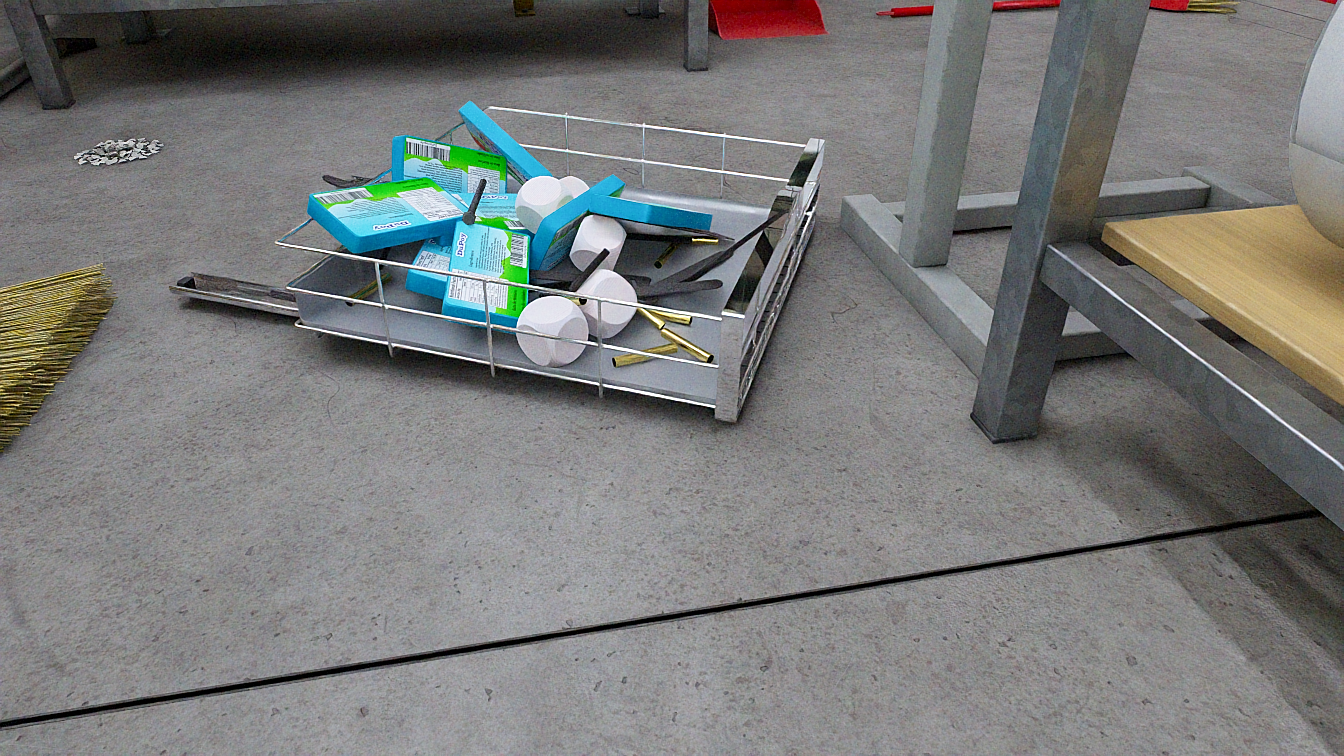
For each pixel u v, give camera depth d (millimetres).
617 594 623
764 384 842
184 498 711
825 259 1065
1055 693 553
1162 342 557
